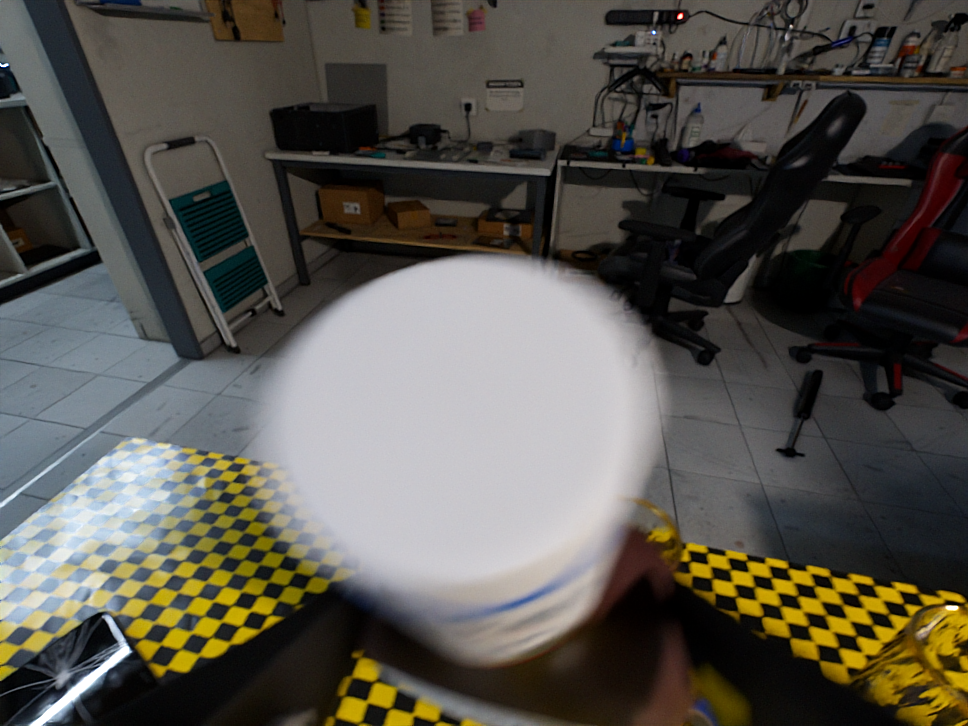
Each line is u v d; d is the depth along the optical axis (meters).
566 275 2.841
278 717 0.078
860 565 1.314
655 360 2.171
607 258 2.028
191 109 1.915
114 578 0.421
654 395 1.951
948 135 2.250
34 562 0.433
